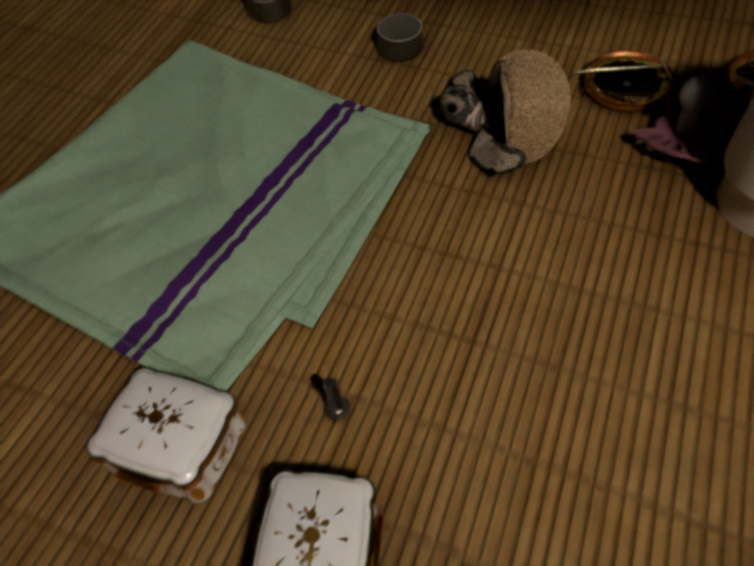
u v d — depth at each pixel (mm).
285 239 371
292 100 436
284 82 446
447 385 319
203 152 414
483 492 289
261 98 439
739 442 296
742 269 346
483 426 306
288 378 326
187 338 340
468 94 399
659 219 367
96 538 290
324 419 313
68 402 327
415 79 447
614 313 336
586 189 383
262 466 302
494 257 360
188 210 387
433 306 344
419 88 442
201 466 279
